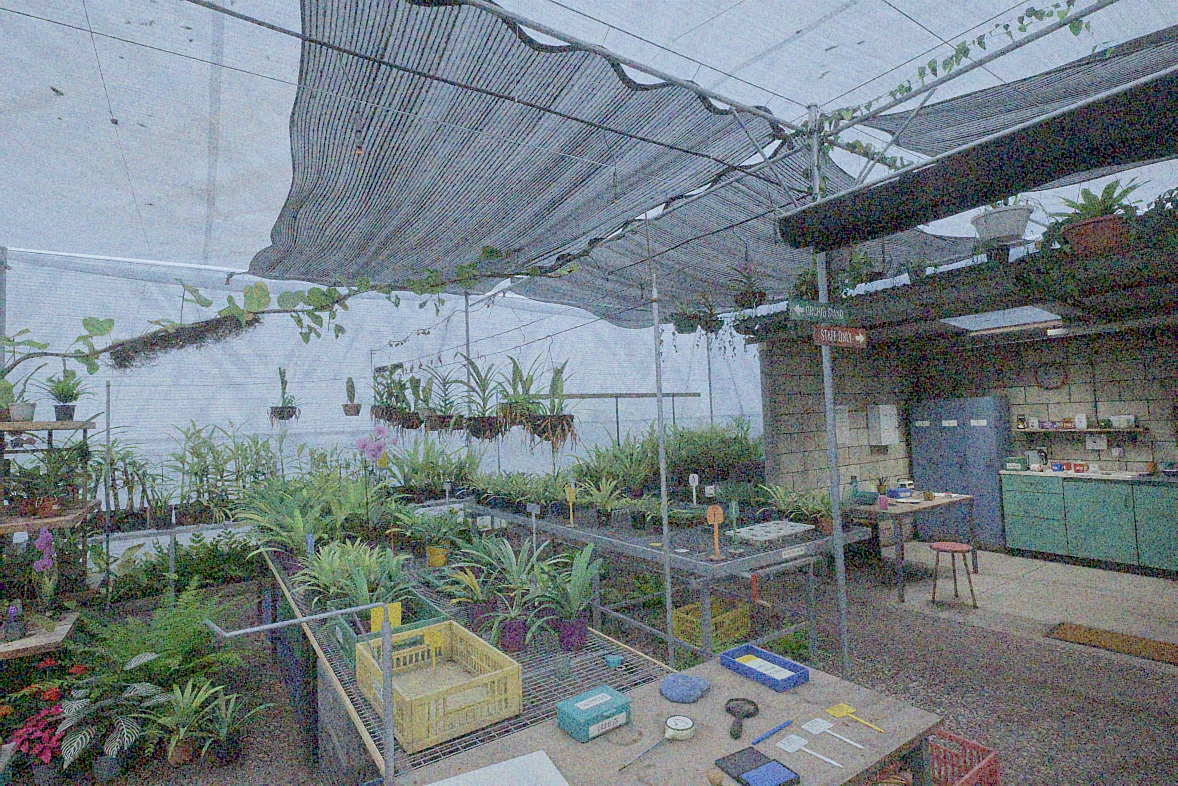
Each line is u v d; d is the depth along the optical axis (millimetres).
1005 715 3021
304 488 4232
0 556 3405
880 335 6406
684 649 4010
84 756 2971
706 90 3054
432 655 2004
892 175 2662
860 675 3546
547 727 1463
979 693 3259
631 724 1462
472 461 7556
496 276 5244
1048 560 5914
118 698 2869
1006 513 6169
